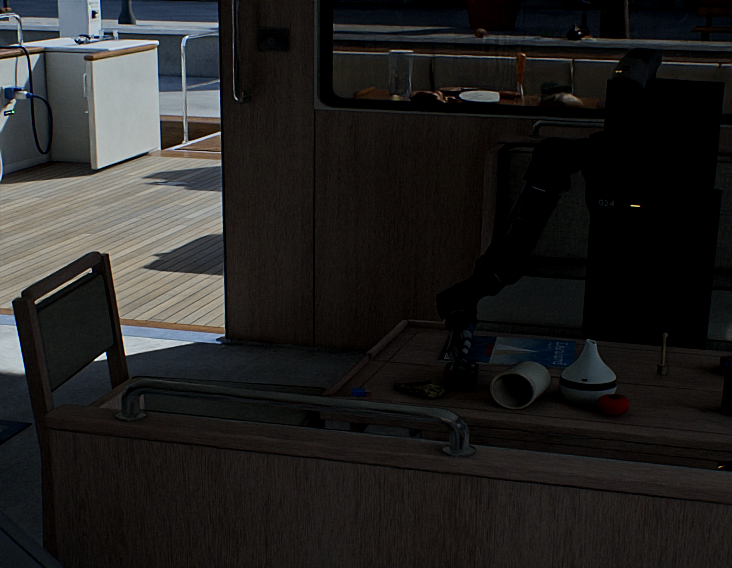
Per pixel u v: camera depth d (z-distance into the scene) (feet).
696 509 5.194
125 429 5.744
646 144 9.863
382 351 10.465
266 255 15.453
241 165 15.187
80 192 24.710
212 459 5.693
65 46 27.290
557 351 10.448
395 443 5.532
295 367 14.971
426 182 14.683
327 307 15.456
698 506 5.188
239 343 15.783
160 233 21.462
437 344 10.655
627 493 5.250
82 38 27.709
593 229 10.871
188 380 10.198
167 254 20.088
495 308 12.531
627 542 5.313
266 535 5.741
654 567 5.316
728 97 24.915
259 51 14.714
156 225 22.035
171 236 21.261
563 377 9.340
